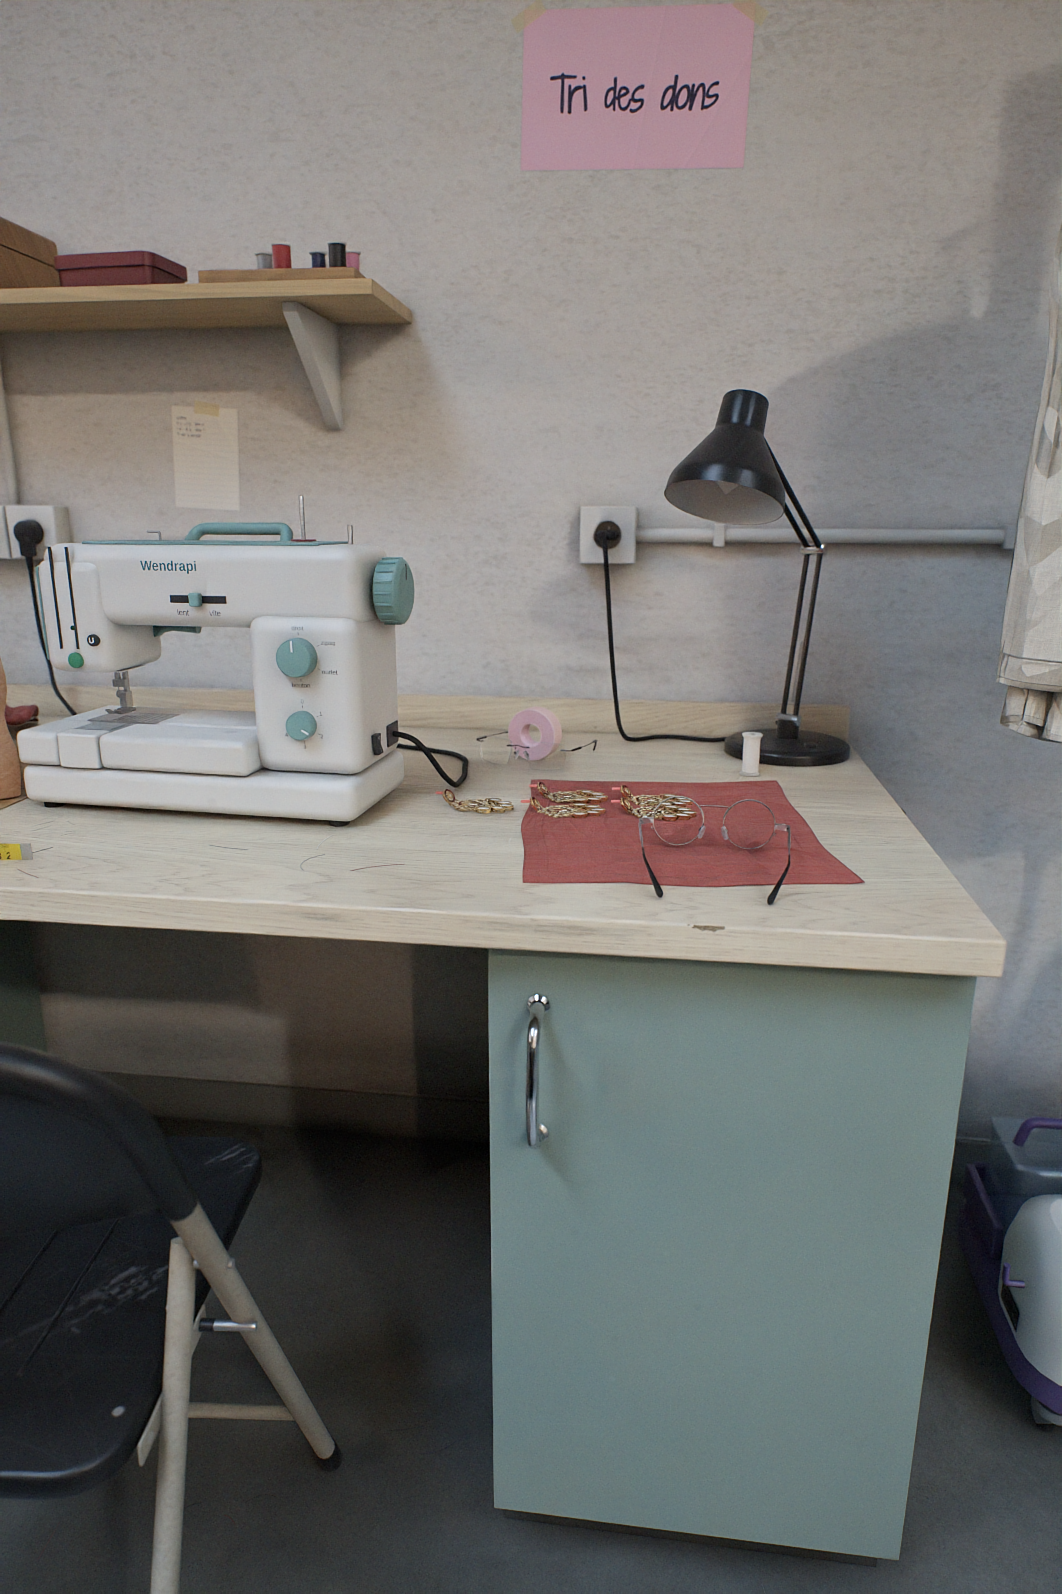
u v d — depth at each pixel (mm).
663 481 1443
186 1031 1806
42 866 920
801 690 1359
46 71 1406
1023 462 1374
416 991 1721
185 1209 678
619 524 1427
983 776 1495
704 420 1414
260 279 1286
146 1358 770
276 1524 1099
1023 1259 1203
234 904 843
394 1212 1595
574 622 1515
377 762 1110
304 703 1027
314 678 1017
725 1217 898
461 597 1528
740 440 1081
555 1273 939
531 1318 956
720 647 1496
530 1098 838
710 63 1297
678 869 916
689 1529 1000
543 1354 966
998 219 1301
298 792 1030
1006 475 1381
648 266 1371
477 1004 1712
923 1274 886
